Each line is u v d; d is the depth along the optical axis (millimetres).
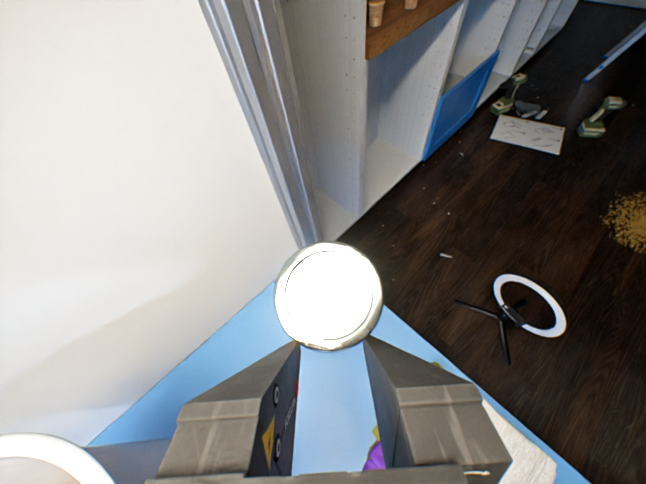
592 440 931
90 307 266
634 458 896
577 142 1677
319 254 162
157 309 335
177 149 235
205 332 448
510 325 1155
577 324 1129
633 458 896
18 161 169
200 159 256
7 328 223
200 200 284
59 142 177
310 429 381
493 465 64
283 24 869
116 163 208
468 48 1540
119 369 351
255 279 461
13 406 271
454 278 1292
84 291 252
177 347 416
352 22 691
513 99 1833
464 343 1136
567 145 1672
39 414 301
